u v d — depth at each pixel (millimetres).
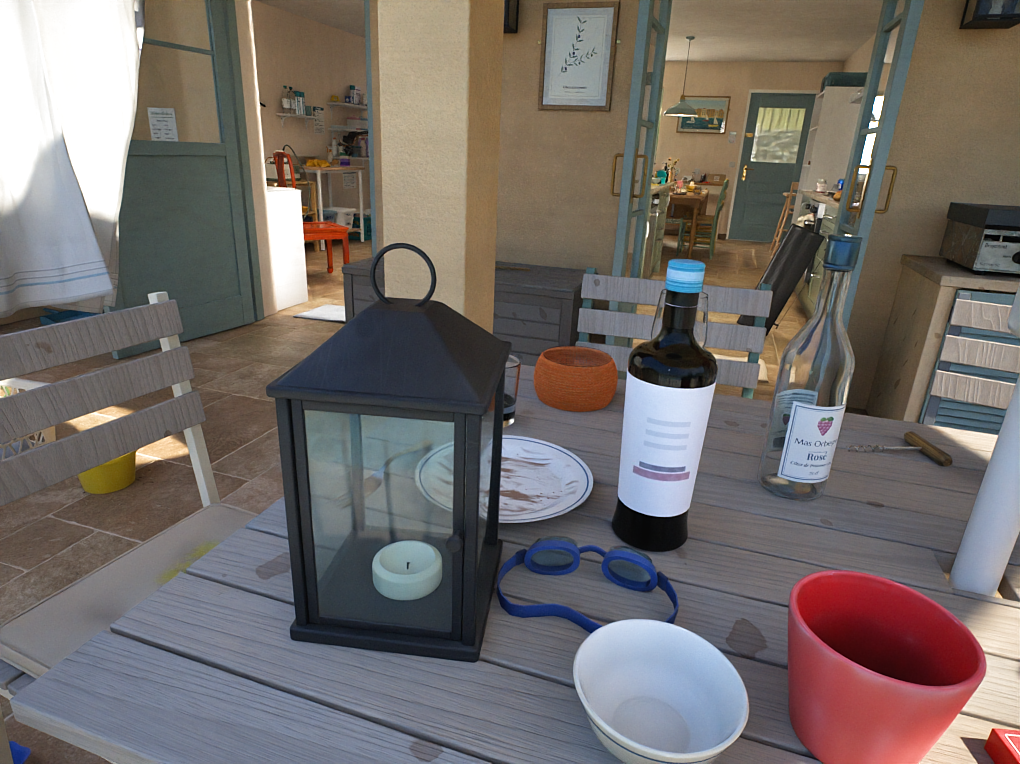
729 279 6356
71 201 1286
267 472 2222
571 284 2829
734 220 9631
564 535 639
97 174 1394
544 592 554
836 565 611
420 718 426
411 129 1292
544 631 509
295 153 6950
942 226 2726
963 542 598
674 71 9251
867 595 441
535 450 785
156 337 1022
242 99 3680
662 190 5612
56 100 1314
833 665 370
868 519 694
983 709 453
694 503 710
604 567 568
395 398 406
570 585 565
